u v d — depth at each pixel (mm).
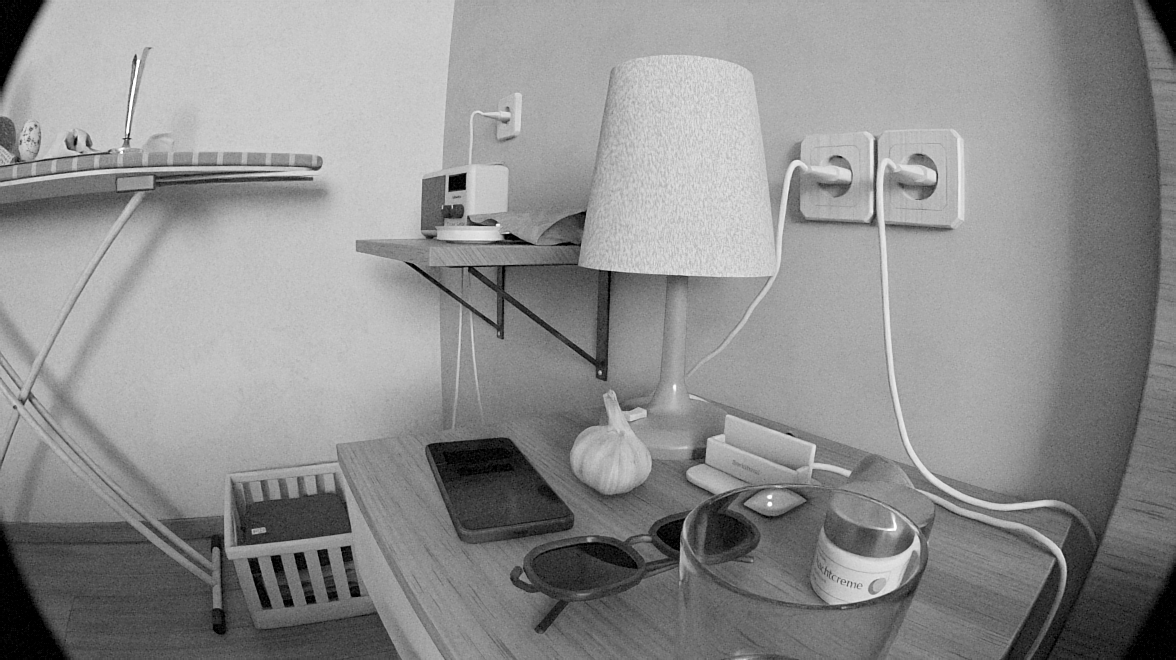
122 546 928
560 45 867
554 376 936
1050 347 322
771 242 446
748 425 408
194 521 1067
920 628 213
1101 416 282
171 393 1034
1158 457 210
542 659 214
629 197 423
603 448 375
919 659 191
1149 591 195
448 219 904
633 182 421
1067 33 270
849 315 485
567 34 848
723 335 621
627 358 769
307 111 1139
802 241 524
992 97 342
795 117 515
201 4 925
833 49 466
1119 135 252
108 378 932
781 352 554
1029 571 236
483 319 1071
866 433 471
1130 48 225
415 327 1371
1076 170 291
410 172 1308
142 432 991
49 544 796
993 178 354
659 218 411
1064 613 282
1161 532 198
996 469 360
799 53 499
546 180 923
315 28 1106
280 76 1085
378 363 1328
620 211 427
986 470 368
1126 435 261
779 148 537
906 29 397
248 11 1000
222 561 1011
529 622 241
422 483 388
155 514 1012
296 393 1217
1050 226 316
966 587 238
